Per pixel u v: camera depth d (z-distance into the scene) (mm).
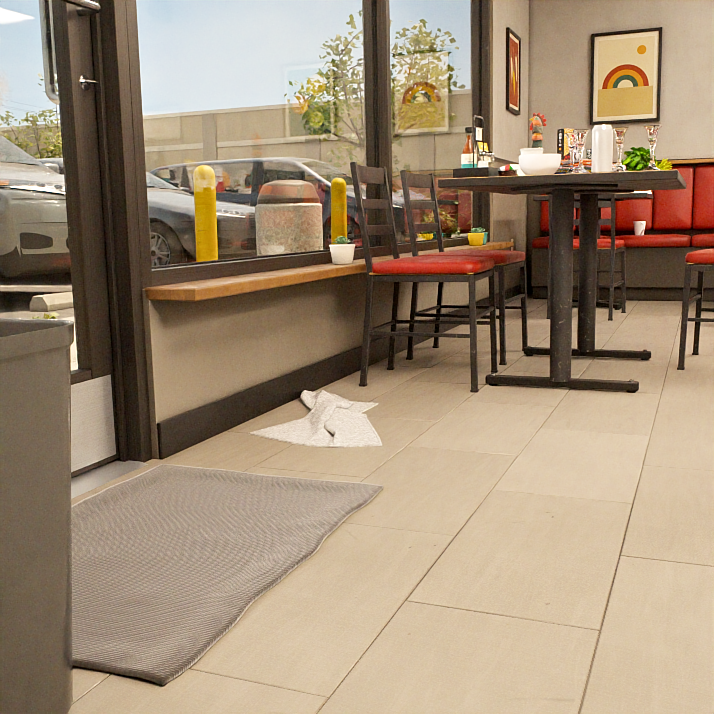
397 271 3093
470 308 3023
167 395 2299
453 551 1600
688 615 1321
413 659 1209
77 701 1120
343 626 1314
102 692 1140
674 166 6267
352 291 3479
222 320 2547
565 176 2742
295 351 3013
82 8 2022
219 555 1590
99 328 2155
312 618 1343
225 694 1129
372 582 1471
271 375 2852
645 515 1766
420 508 1844
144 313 2218
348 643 1261
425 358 3828
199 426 2429
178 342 2338
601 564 1524
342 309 3390
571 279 3007
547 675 1159
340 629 1305
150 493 1967
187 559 1574
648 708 1075
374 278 3139
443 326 4673
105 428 2190
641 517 1755
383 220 3915
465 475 2072
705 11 6100
